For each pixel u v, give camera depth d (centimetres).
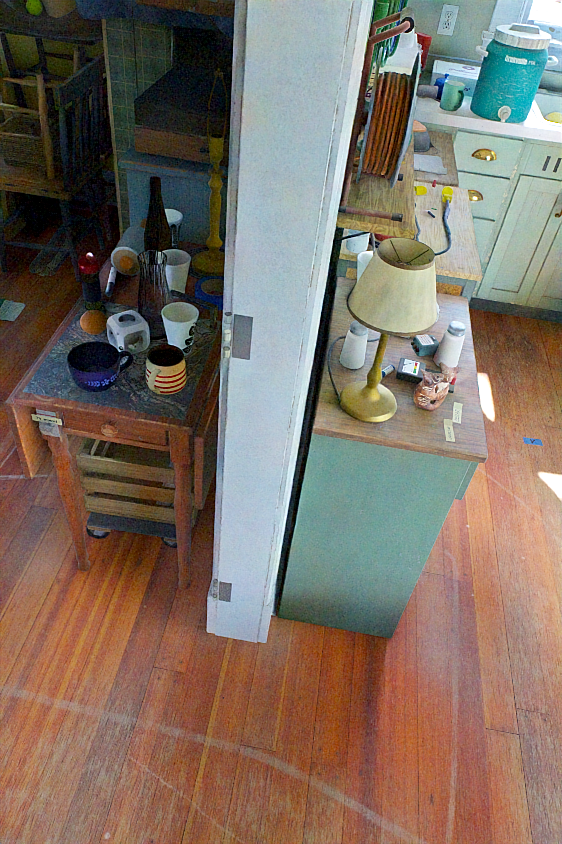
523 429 255.5
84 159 281.1
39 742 154.3
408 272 107.6
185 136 177.0
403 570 159.6
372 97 102.9
